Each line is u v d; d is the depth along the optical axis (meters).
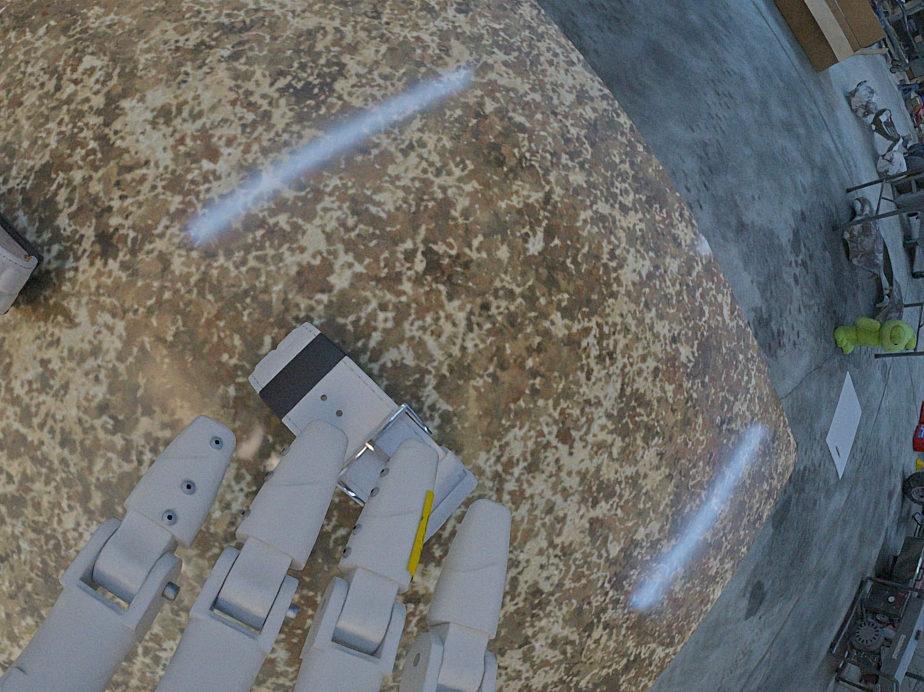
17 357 0.119
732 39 1.620
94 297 0.132
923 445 2.224
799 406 1.521
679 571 0.222
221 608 0.060
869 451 1.878
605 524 0.203
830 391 1.656
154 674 0.126
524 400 0.191
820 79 2.069
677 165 1.314
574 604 0.195
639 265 0.221
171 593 0.057
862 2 1.723
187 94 0.147
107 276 0.135
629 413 0.212
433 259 0.181
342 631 0.065
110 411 0.132
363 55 0.176
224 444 0.075
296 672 0.147
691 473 0.228
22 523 0.114
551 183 0.205
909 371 2.300
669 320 0.227
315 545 0.156
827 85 2.113
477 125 0.193
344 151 0.170
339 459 0.086
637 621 0.210
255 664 0.053
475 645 0.071
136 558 0.054
